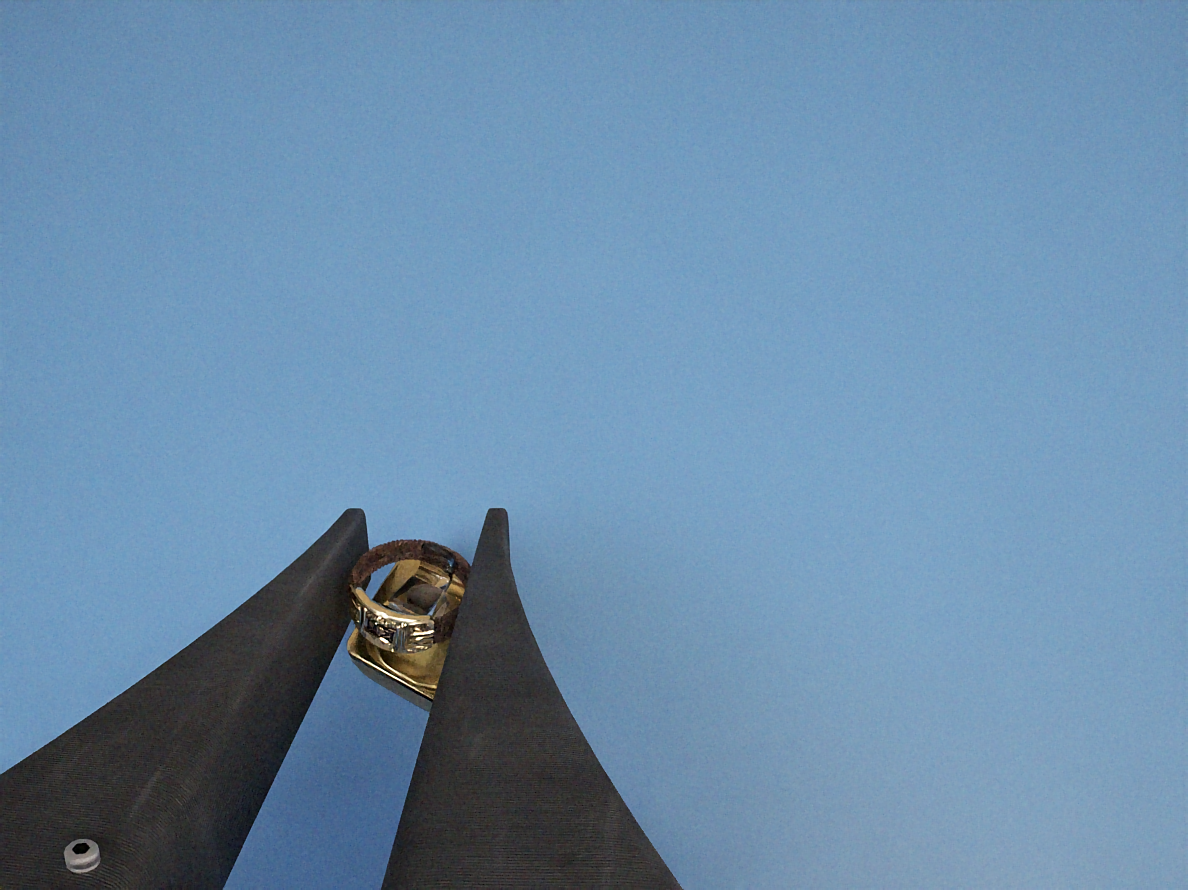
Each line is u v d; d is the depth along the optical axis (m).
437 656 0.166
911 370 0.216
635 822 0.086
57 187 0.262
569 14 0.285
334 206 0.250
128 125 0.272
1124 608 0.186
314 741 0.182
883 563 0.194
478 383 0.220
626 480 0.206
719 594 0.193
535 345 0.225
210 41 0.290
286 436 0.216
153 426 0.219
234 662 0.114
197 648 0.117
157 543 0.204
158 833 0.084
